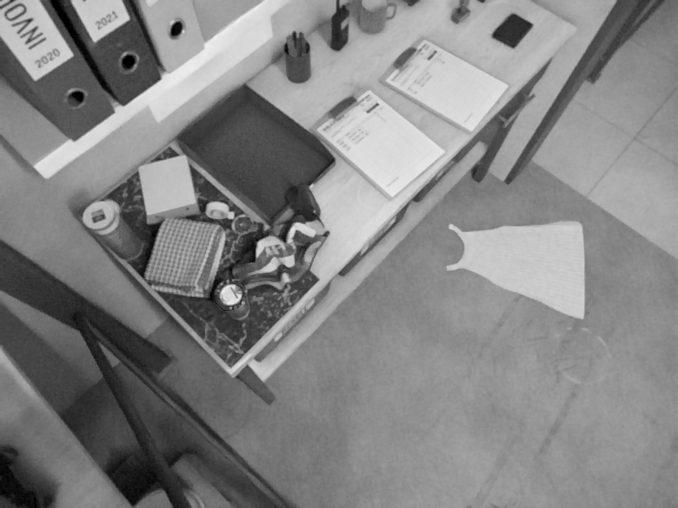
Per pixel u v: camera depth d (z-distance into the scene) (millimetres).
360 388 1950
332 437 1876
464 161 2118
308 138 1305
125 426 1891
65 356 1660
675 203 2292
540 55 1469
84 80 655
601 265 2165
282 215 1248
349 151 1320
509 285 2120
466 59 1462
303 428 1889
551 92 1797
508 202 2293
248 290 1164
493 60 1460
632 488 1806
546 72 1753
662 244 2207
